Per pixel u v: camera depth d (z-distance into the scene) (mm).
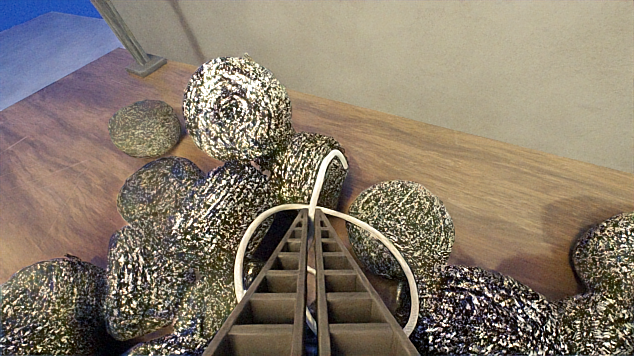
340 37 769
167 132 329
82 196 316
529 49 557
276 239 244
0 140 425
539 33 530
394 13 644
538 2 497
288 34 860
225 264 157
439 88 727
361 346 63
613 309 151
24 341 148
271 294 75
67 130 415
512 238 214
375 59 763
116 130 307
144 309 162
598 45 498
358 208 196
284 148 220
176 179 239
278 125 188
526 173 250
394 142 299
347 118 337
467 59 635
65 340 158
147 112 320
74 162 361
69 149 382
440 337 121
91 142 385
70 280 199
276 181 204
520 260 203
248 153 195
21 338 152
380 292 203
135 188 244
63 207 309
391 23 665
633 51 480
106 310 180
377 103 880
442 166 269
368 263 191
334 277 85
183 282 184
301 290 76
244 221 156
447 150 281
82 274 206
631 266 155
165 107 336
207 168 316
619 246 159
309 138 208
